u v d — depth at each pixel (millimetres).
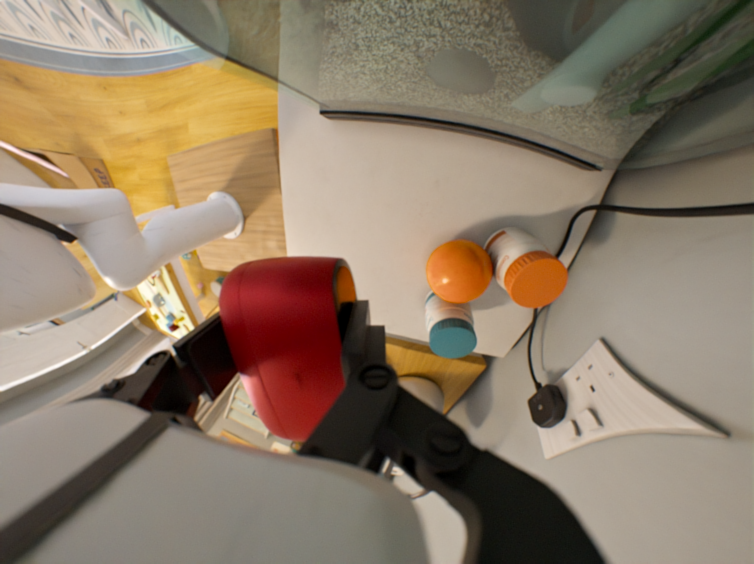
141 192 1342
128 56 803
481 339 322
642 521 110
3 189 148
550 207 197
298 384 75
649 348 117
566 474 147
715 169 113
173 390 61
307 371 74
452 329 214
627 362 129
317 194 262
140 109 950
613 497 119
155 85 852
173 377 60
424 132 196
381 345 71
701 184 115
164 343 2742
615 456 121
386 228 264
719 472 95
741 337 95
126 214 235
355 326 70
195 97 863
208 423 1978
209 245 554
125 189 1377
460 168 206
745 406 92
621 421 118
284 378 75
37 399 1765
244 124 913
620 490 116
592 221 202
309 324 70
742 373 93
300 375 74
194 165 425
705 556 99
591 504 127
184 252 364
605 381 139
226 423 2092
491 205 217
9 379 1420
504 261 187
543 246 170
